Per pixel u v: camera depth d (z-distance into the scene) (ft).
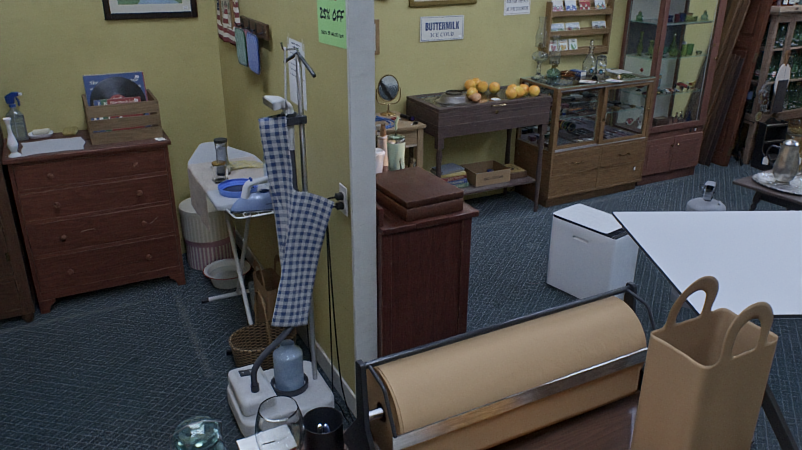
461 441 4.257
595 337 4.698
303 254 8.661
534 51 17.105
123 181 12.006
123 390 10.104
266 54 10.574
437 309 9.386
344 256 8.949
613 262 11.953
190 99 13.522
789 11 18.945
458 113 14.731
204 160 11.457
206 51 13.351
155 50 12.904
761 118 20.241
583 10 17.135
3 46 11.729
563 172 16.897
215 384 10.257
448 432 4.180
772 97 20.212
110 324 11.830
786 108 21.129
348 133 8.085
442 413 4.119
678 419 4.041
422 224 8.678
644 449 4.357
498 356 4.392
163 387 10.179
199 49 13.276
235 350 10.245
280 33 9.766
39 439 9.103
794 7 18.985
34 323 11.843
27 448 8.941
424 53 15.649
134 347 11.170
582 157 17.028
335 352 10.013
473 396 4.220
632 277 12.568
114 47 12.554
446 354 4.339
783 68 19.806
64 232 11.832
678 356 3.965
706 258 7.069
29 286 11.681
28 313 11.760
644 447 4.354
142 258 12.646
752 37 19.291
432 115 14.744
